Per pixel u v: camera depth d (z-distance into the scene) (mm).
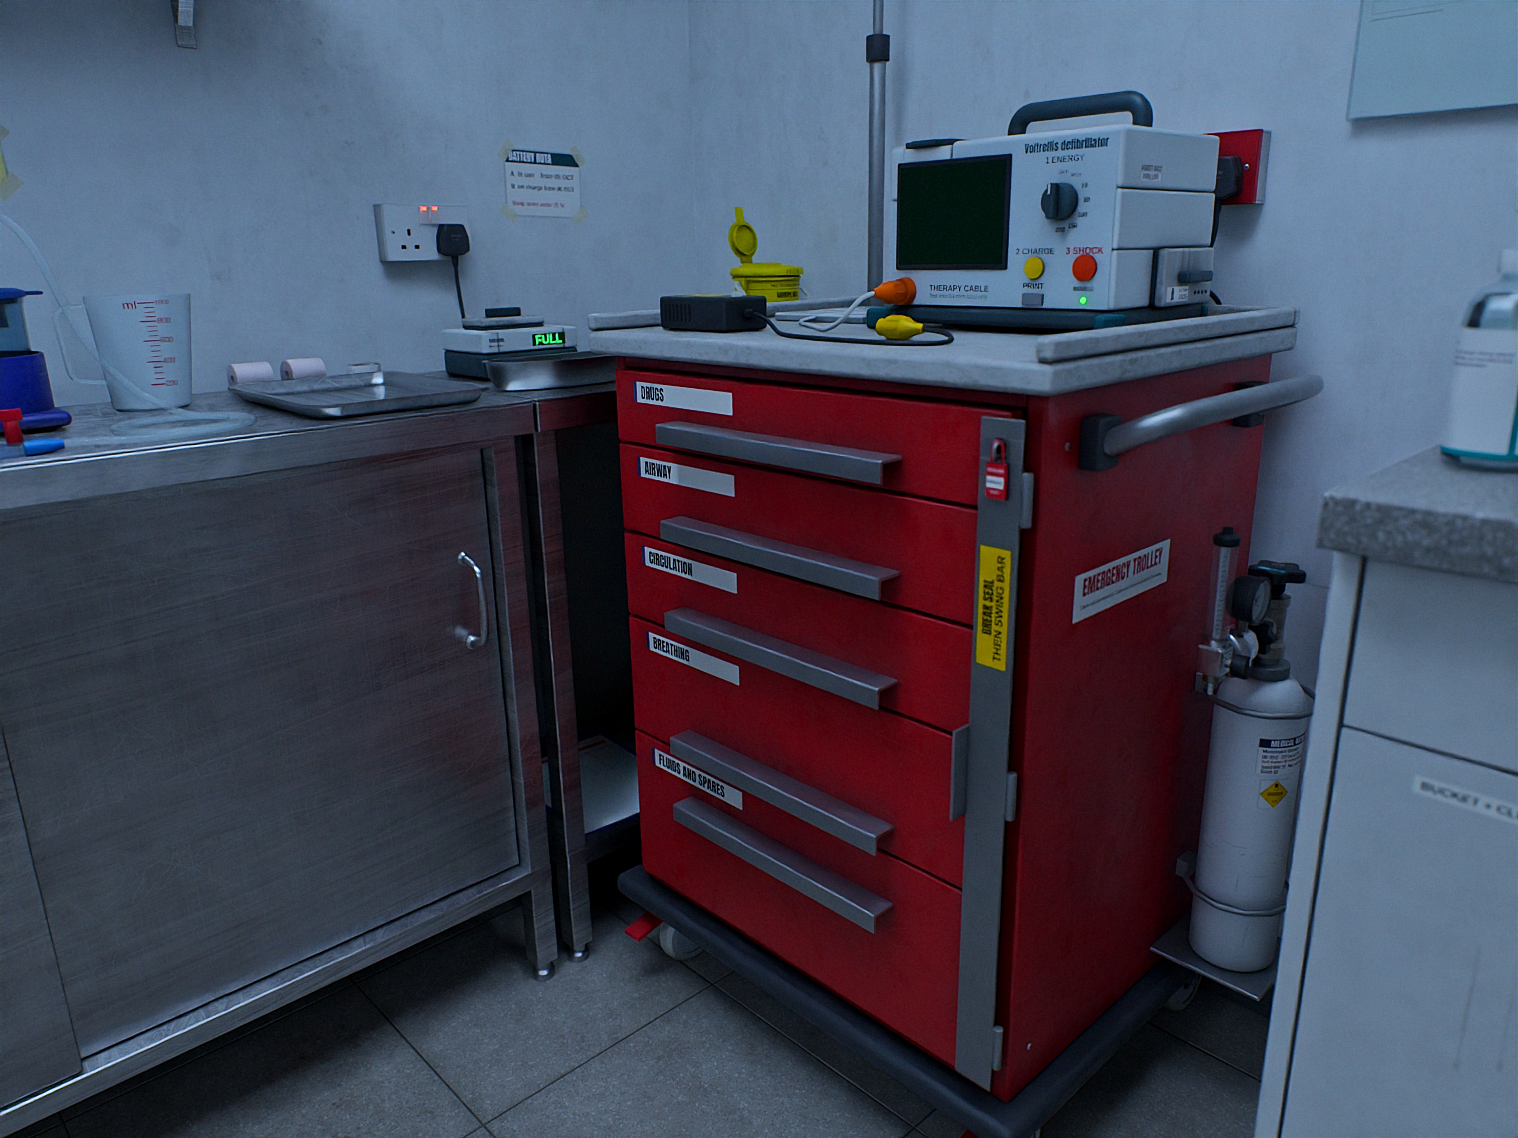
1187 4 1347
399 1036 1547
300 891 1376
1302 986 898
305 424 1231
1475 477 801
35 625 1116
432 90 1690
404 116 1668
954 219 1248
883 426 1090
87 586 1142
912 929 1212
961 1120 1196
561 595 1536
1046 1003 1209
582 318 1961
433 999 1623
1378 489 769
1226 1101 1402
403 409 1316
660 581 1427
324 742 1359
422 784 1469
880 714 1178
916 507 1080
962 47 1590
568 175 1883
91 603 1147
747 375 1251
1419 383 1247
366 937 1446
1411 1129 847
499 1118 1397
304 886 1378
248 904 1331
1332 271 1290
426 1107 1417
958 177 1233
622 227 1983
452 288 1776
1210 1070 1455
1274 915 1297
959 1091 1211
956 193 1239
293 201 1580
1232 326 1158
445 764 1488
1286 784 1261
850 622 1183
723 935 1495
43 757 1144
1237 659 1132
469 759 1513
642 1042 1527
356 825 1412
